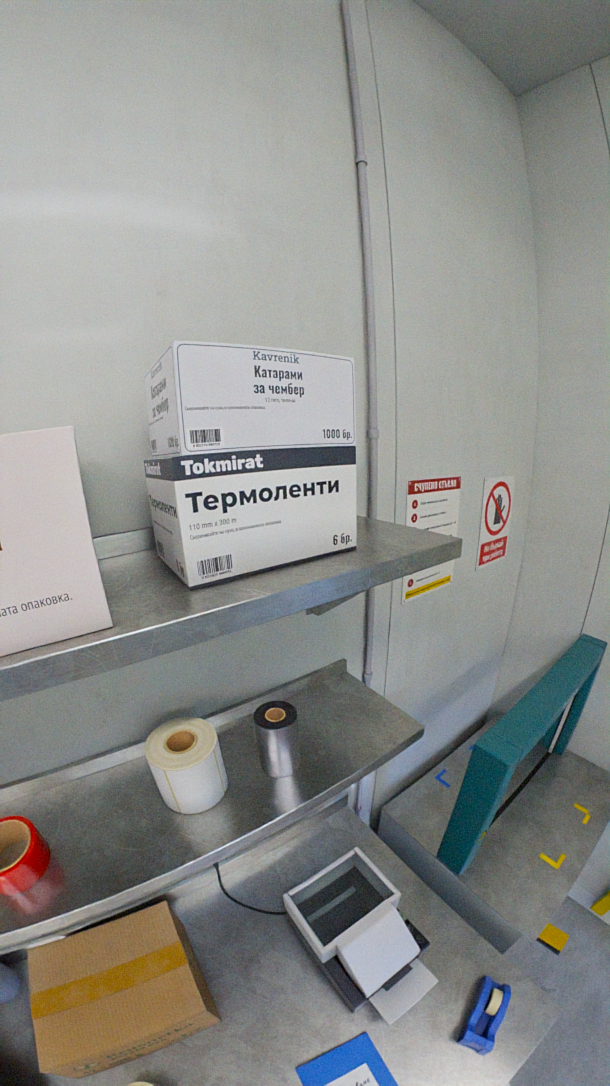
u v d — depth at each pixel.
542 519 1.102
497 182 0.669
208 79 0.300
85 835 0.406
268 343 0.502
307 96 0.377
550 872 0.727
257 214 0.424
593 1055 0.529
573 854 0.757
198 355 0.275
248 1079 0.344
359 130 0.428
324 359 0.341
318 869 0.779
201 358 0.277
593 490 0.935
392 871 0.757
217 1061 0.371
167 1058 0.367
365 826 0.892
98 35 0.200
